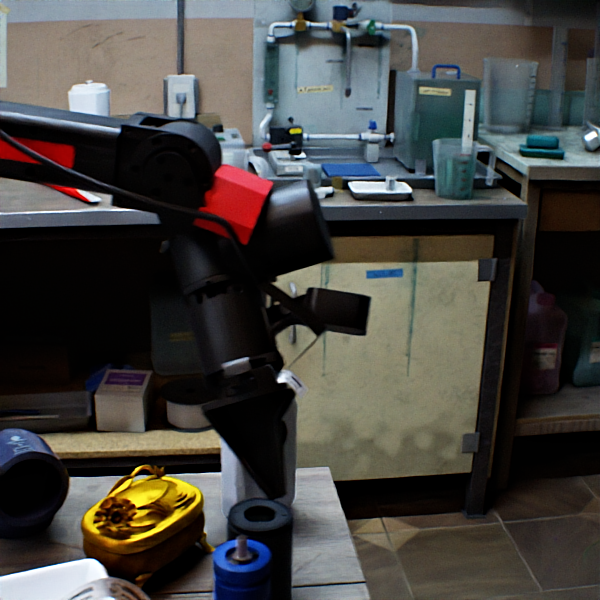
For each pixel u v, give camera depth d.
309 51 2.320
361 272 2.054
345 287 2.060
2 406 2.317
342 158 2.404
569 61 2.620
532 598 2.009
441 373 2.166
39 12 2.380
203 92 2.516
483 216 2.016
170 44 2.459
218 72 2.502
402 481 2.482
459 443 2.238
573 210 2.212
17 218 1.880
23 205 1.927
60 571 0.771
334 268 2.042
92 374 2.531
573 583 2.058
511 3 2.540
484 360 2.171
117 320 2.704
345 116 2.389
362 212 1.977
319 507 0.968
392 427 2.197
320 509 0.964
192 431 2.252
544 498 2.403
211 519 0.941
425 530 2.266
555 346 2.447
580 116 2.668
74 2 2.385
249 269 0.676
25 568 0.848
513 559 2.149
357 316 0.679
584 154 2.266
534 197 2.165
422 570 2.111
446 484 2.469
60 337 2.493
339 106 2.378
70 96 2.191
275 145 2.170
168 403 2.277
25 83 2.439
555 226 2.220
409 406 2.184
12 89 2.439
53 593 0.766
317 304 0.681
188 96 2.470
